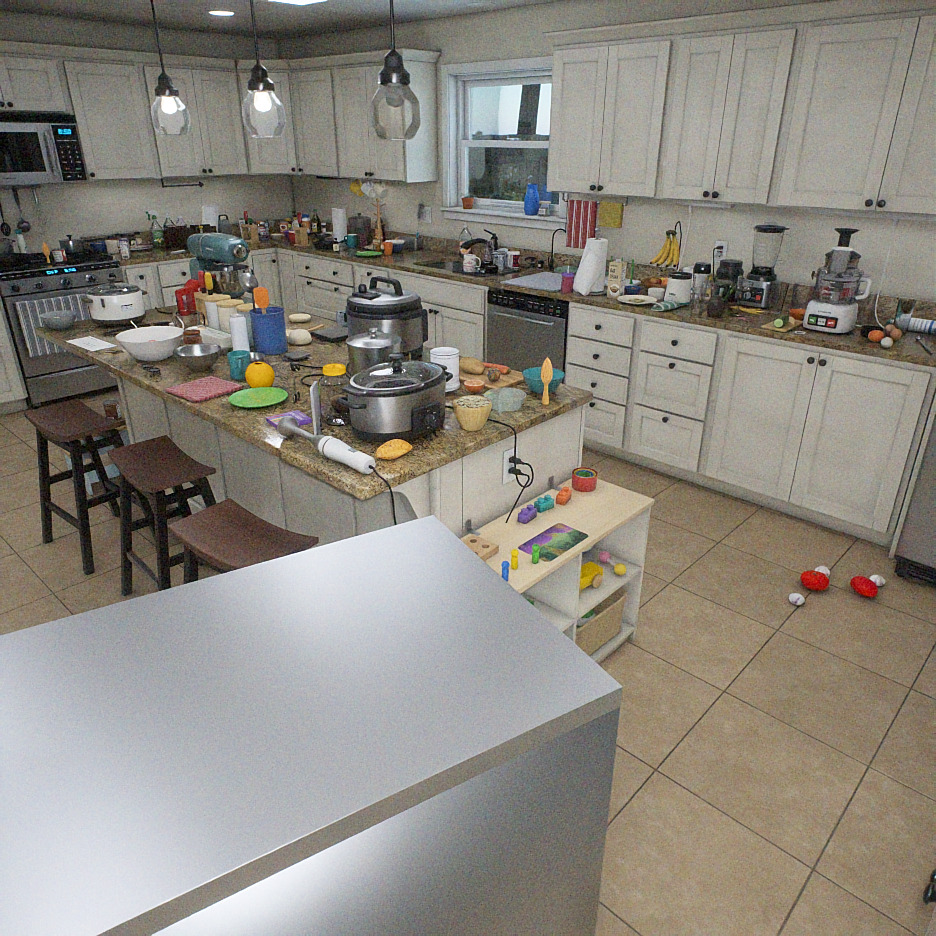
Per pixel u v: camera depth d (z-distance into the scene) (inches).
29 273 183.90
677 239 163.88
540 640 52.93
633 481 155.18
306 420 88.86
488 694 47.86
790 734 90.34
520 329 170.11
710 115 138.61
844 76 121.65
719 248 156.25
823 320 127.39
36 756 43.25
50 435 119.03
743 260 155.07
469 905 48.57
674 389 146.71
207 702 47.23
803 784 83.50
